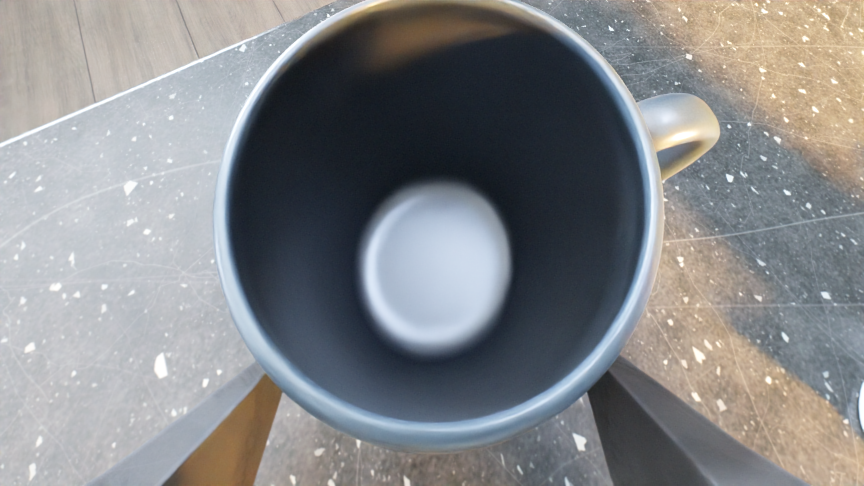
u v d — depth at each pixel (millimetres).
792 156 202
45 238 160
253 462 82
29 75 1174
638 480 77
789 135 209
